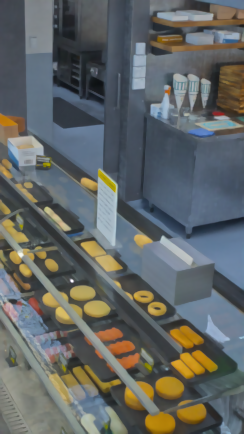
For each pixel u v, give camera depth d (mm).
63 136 7840
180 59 5517
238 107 5521
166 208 5517
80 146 7512
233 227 5626
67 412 1921
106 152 5691
